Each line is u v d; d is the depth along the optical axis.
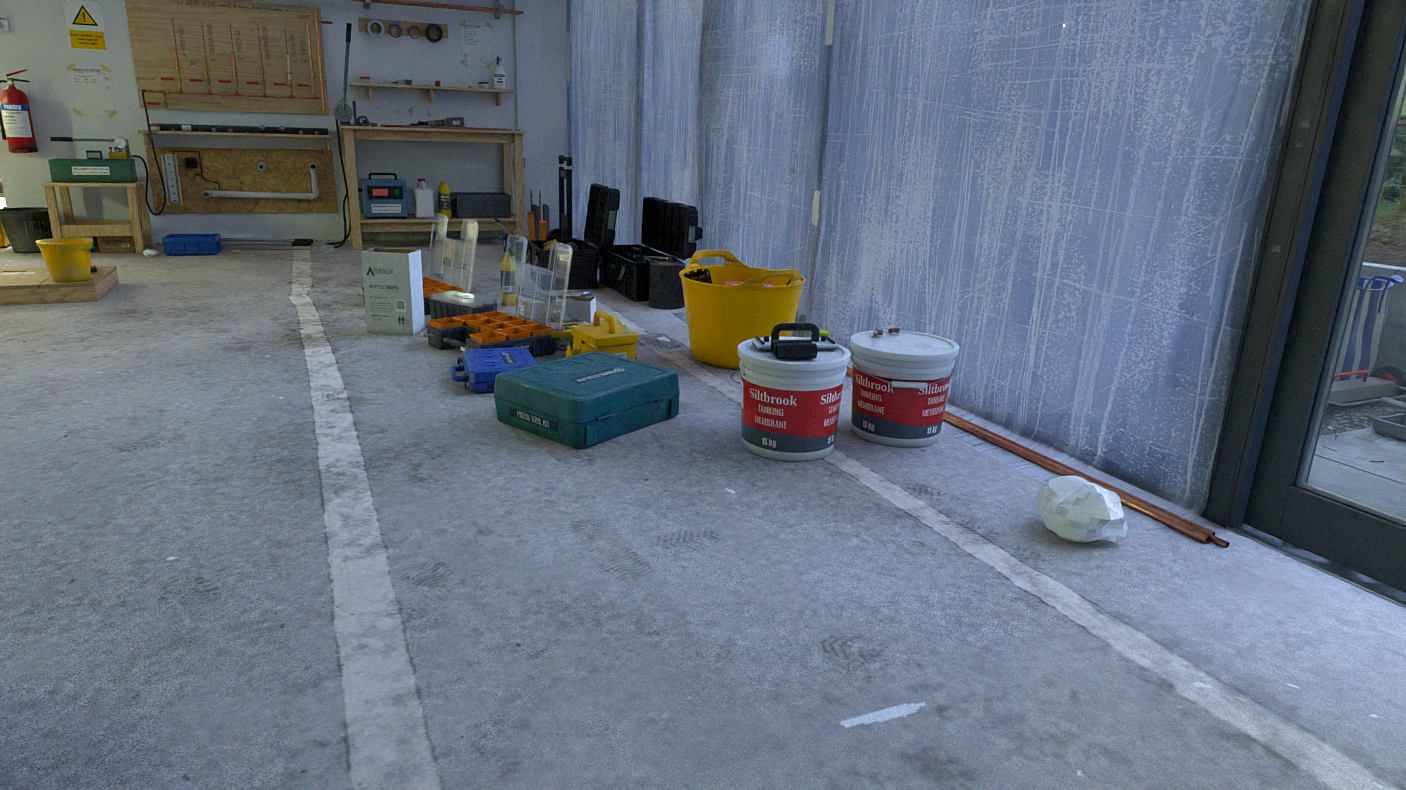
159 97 5.812
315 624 1.570
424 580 1.734
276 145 6.181
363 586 1.704
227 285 4.689
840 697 1.414
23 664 1.430
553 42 6.744
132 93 5.762
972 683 1.462
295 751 1.254
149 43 5.710
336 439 2.483
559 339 3.534
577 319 3.797
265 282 4.810
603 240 4.859
